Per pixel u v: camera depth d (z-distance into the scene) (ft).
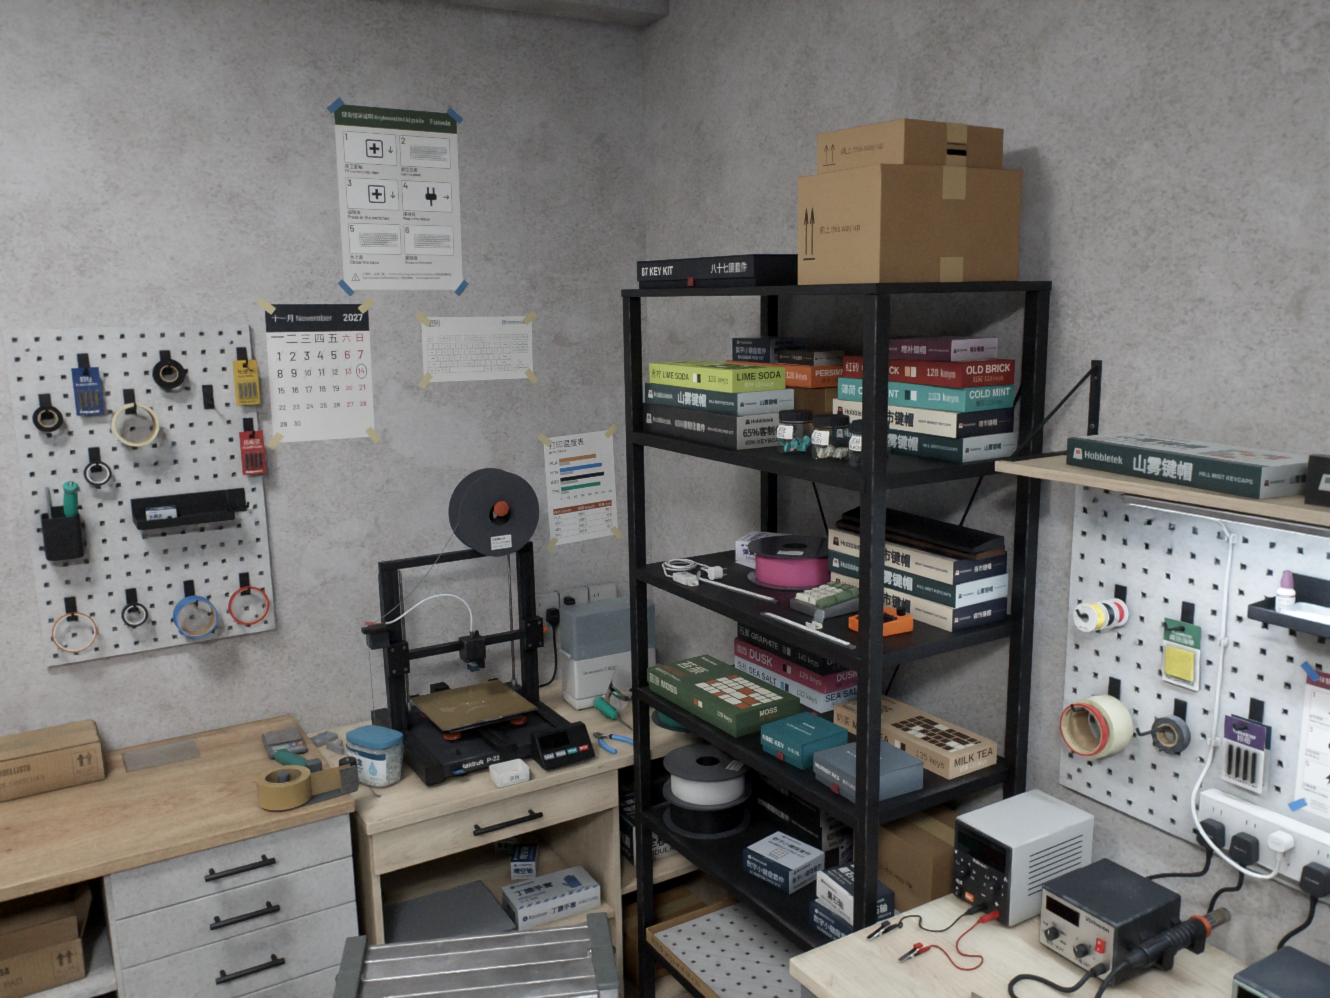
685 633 10.030
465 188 8.910
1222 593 5.414
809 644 6.232
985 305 6.578
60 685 7.932
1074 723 6.076
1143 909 5.418
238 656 8.553
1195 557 5.591
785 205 8.089
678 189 9.288
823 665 7.463
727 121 8.583
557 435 9.686
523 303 9.326
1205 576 5.481
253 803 7.228
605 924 5.931
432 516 9.200
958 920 5.978
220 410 8.140
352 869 7.360
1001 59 6.271
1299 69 4.887
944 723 6.982
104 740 8.143
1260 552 5.224
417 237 8.767
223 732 8.424
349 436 8.733
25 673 7.803
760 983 7.798
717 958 8.100
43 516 7.621
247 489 8.327
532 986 5.509
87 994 6.678
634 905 9.678
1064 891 5.592
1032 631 6.465
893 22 6.955
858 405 6.774
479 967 5.672
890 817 6.163
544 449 9.639
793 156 7.946
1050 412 5.834
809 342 8.033
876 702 5.888
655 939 8.311
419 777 7.932
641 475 7.820
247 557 8.405
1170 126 5.440
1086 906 5.454
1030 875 5.895
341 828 7.275
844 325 7.683
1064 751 6.366
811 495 8.218
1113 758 6.079
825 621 6.544
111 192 7.616
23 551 7.678
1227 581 5.362
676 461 9.820
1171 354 5.576
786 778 6.578
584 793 8.228
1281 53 4.946
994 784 6.587
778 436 6.536
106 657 8.062
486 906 8.565
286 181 8.195
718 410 6.933
